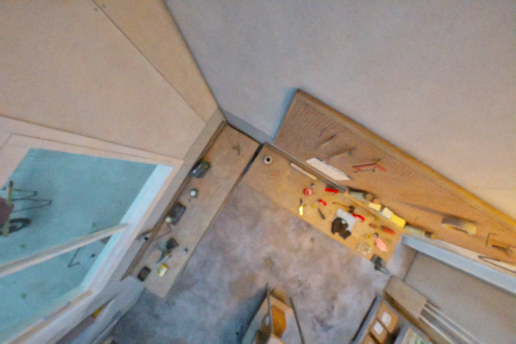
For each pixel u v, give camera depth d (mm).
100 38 419
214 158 1591
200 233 1523
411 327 1730
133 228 1123
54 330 920
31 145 405
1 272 531
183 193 1558
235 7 387
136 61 536
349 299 2290
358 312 2272
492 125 300
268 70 544
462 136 356
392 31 261
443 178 511
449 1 199
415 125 405
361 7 256
